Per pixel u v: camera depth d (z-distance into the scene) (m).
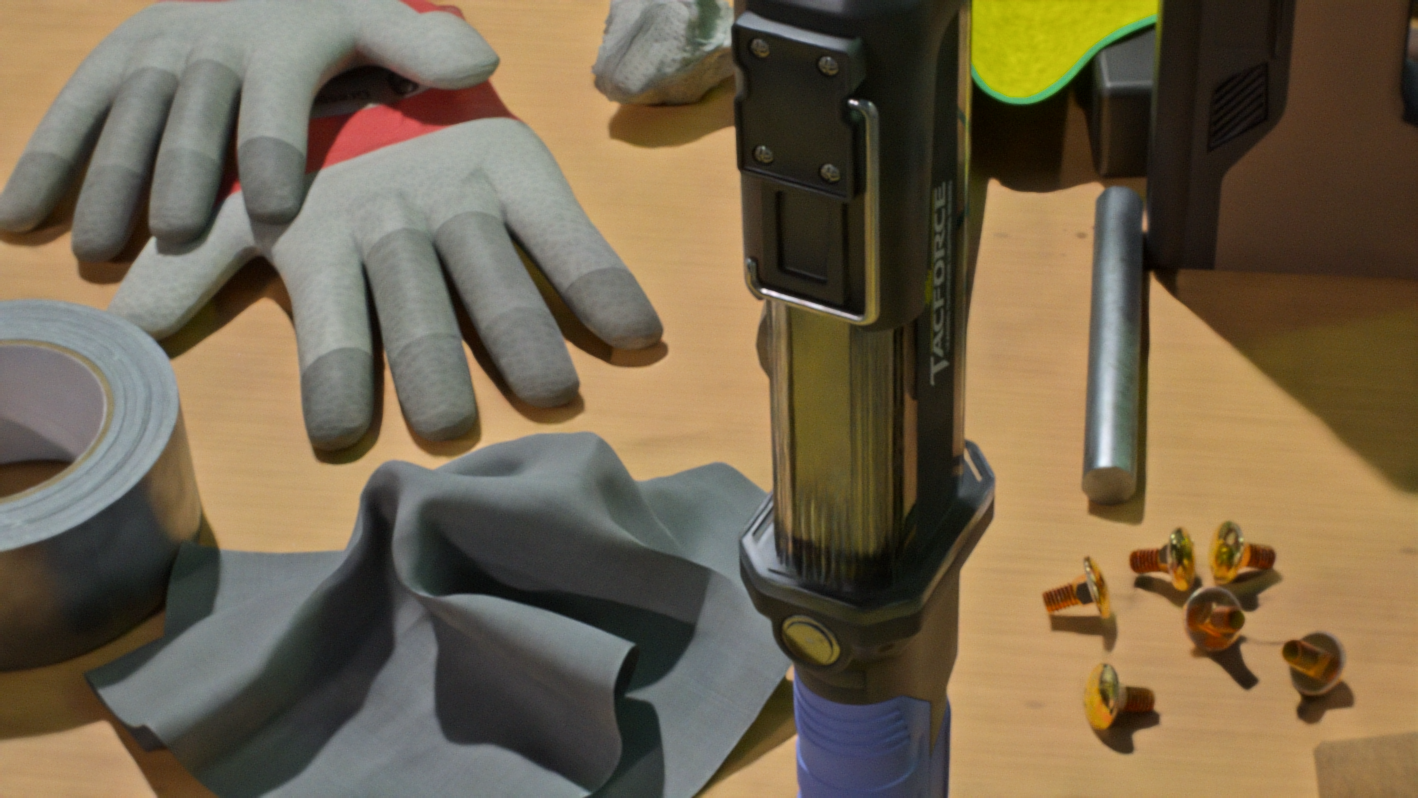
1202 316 1.011
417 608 0.893
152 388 0.922
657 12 1.101
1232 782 0.848
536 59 1.148
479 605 0.849
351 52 1.097
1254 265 1.023
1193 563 0.904
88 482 0.889
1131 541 0.927
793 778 0.857
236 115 1.069
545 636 0.844
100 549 0.887
